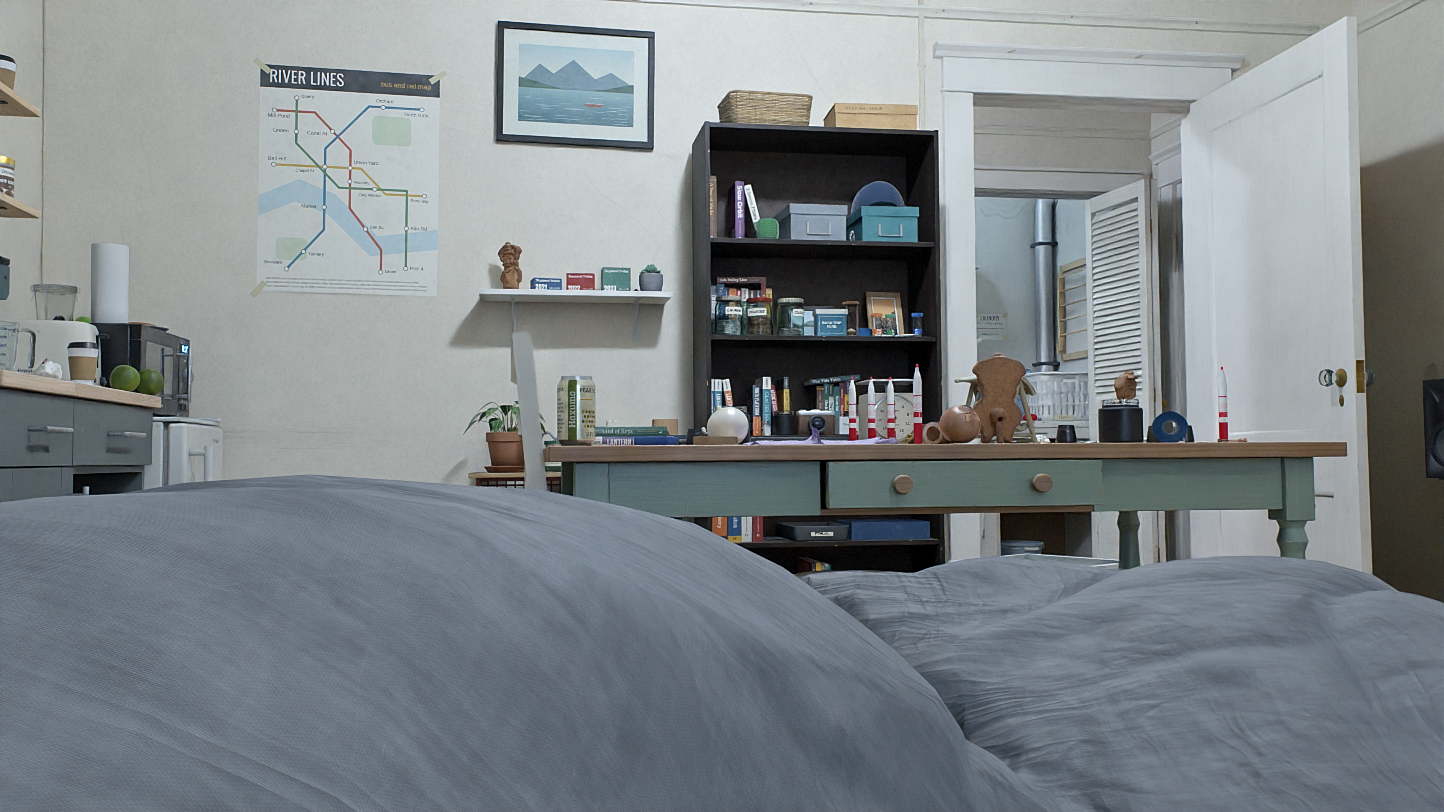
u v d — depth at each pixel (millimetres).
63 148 3895
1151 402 5625
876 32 4371
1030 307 7032
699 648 240
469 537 221
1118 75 4498
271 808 146
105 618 166
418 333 4051
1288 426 3964
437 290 4068
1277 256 4024
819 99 4323
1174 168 5881
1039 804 338
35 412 2522
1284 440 3968
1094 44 4511
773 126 3939
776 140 4077
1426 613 441
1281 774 351
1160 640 434
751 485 2128
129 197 3920
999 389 2228
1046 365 6912
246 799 145
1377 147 4549
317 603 185
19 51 3718
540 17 4169
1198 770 358
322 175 4020
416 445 4033
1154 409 5642
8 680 148
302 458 3970
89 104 3914
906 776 288
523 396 2168
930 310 4059
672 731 217
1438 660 406
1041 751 376
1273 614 442
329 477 276
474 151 4110
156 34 3958
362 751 162
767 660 258
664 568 277
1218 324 4377
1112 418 2241
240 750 151
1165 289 5960
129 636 163
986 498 2152
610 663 216
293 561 193
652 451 2057
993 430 2226
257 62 4003
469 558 215
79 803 133
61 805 132
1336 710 380
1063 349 6841
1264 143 4101
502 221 4115
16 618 161
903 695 302
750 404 4059
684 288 4209
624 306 4171
